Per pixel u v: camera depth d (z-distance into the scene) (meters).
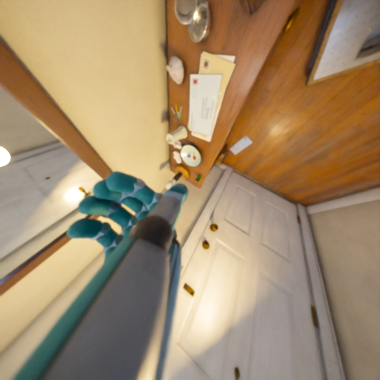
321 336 0.514
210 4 0.196
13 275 0.254
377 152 0.589
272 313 0.553
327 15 0.403
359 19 0.340
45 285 0.378
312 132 0.691
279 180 1.055
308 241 0.837
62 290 0.475
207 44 0.236
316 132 0.680
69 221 0.319
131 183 0.076
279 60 0.571
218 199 0.979
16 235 0.226
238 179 1.207
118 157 0.364
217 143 0.407
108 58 0.210
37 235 0.262
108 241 0.080
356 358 0.452
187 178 0.729
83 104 0.217
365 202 0.704
